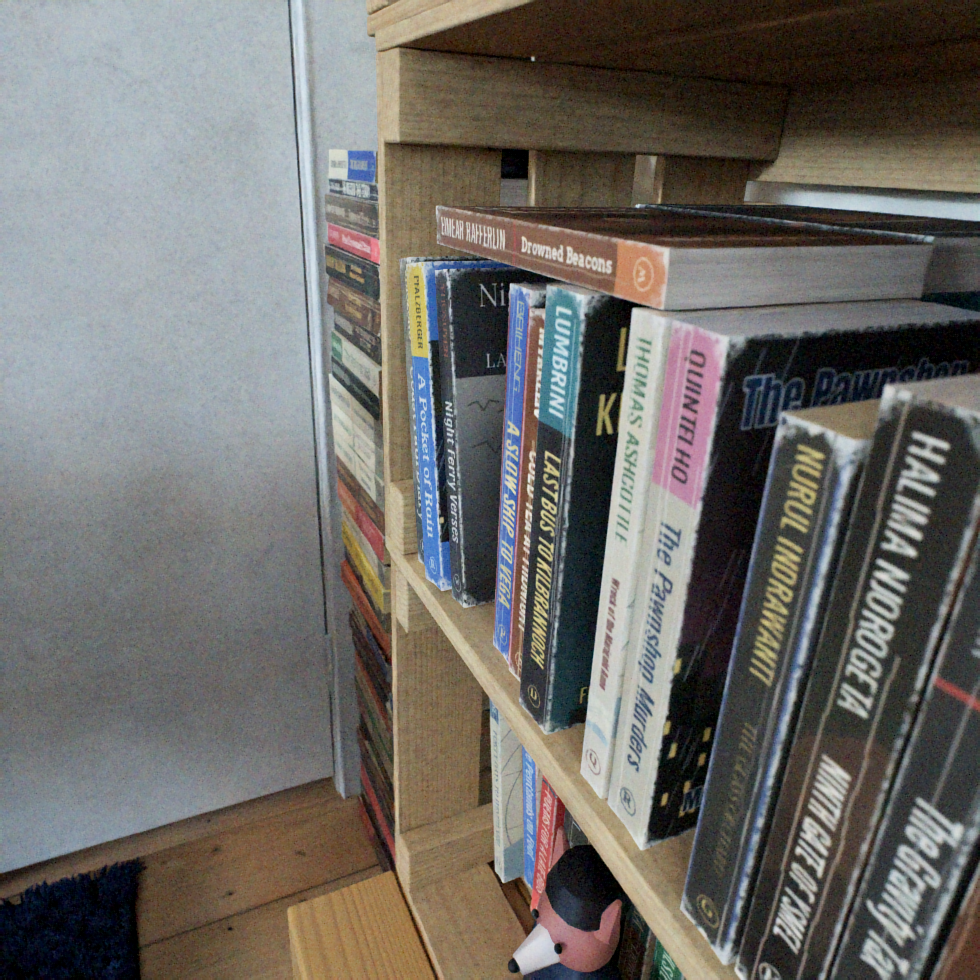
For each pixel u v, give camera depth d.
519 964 0.353
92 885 1.068
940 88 0.359
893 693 0.158
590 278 0.246
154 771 1.095
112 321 0.850
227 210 0.856
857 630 0.164
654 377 0.215
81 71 0.753
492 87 0.362
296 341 0.945
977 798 0.143
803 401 0.208
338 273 0.827
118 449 0.904
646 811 0.252
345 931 0.543
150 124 0.794
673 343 0.207
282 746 1.175
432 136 0.359
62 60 0.743
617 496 0.241
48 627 0.950
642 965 0.387
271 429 0.975
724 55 0.329
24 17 0.719
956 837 0.149
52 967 0.951
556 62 0.378
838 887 0.179
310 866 1.123
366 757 1.110
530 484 0.303
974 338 0.229
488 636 0.372
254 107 0.829
